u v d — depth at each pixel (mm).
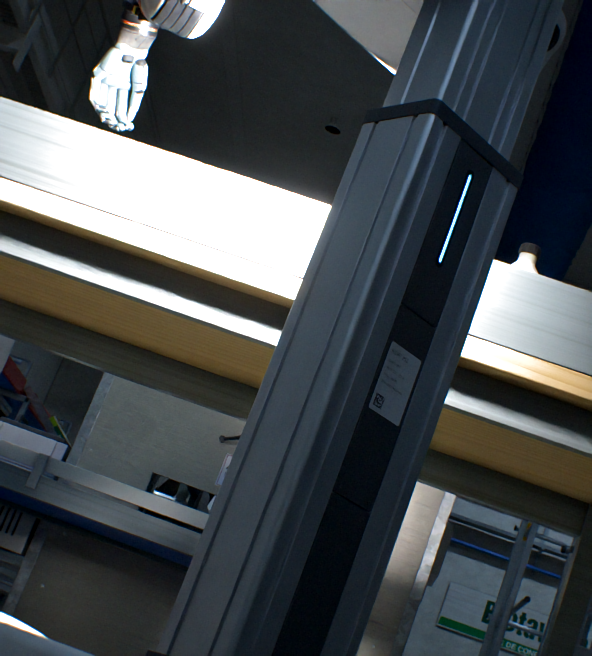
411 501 4443
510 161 19804
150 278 1915
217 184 1920
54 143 1941
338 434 1315
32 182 1921
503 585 8191
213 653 1245
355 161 1461
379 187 1407
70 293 2226
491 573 21317
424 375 1396
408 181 1383
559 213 17221
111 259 1925
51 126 1950
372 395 1345
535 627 21007
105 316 2280
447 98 1443
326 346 1343
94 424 4529
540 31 1551
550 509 2292
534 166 16848
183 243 1890
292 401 1337
